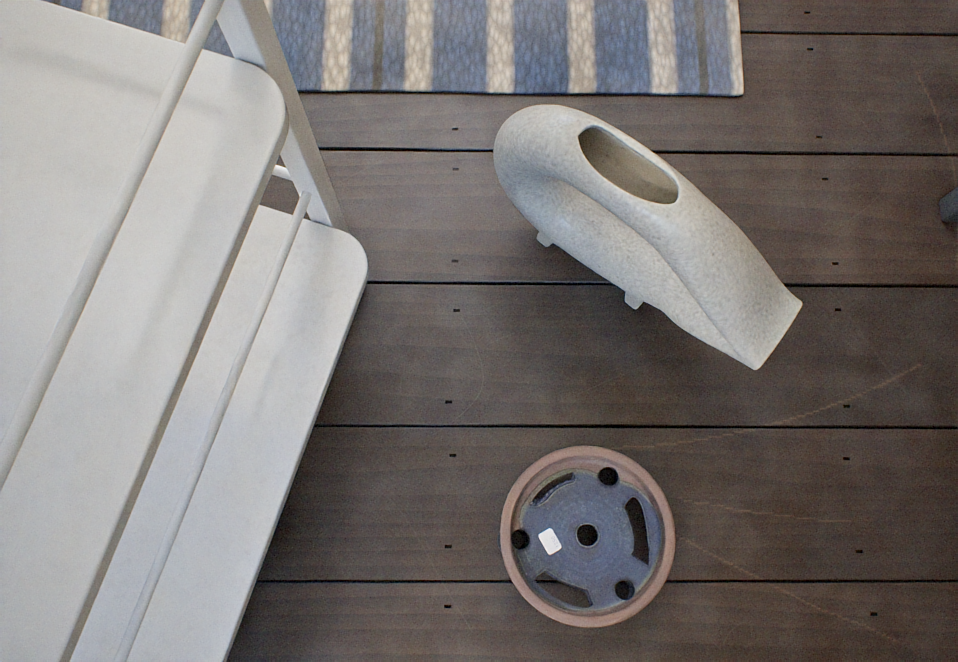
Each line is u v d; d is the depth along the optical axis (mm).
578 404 864
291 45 953
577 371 873
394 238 905
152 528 667
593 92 947
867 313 894
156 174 474
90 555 423
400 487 840
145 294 456
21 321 451
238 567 661
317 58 950
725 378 874
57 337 384
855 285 907
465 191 920
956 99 959
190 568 660
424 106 944
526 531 799
